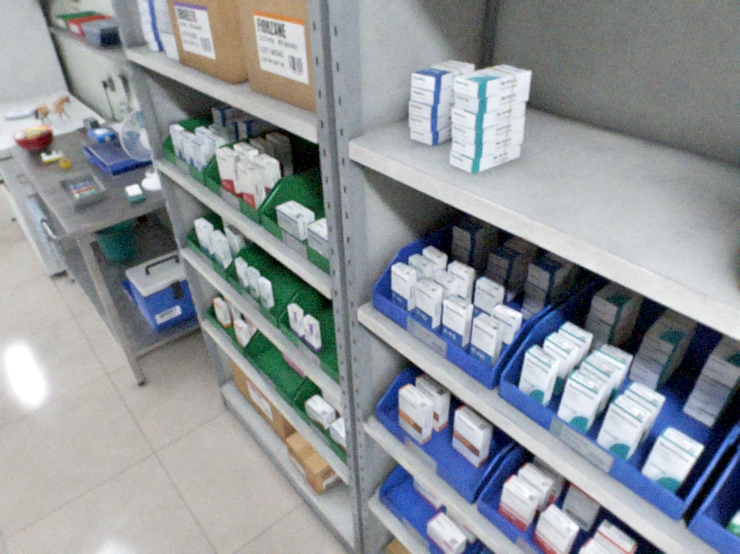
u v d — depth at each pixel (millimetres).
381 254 1015
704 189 656
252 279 1560
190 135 1515
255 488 2028
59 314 2945
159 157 1663
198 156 1490
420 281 916
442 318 968
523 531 982
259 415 2146
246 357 1855
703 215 603
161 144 1649
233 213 1348
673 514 645
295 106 969
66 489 2036
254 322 1540
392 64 825
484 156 703
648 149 764
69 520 1929
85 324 2867
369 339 1092
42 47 3507
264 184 1345
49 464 2132
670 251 543
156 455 2163
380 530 1597
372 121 851
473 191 666
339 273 1021
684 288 493
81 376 2543
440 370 880
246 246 1659
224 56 1078
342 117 807
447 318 891
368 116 841
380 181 924
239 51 1079
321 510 1819
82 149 2588
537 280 912
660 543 646
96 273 2096
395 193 964
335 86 789
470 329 952
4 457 2163
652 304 879
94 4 2669
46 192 2230
